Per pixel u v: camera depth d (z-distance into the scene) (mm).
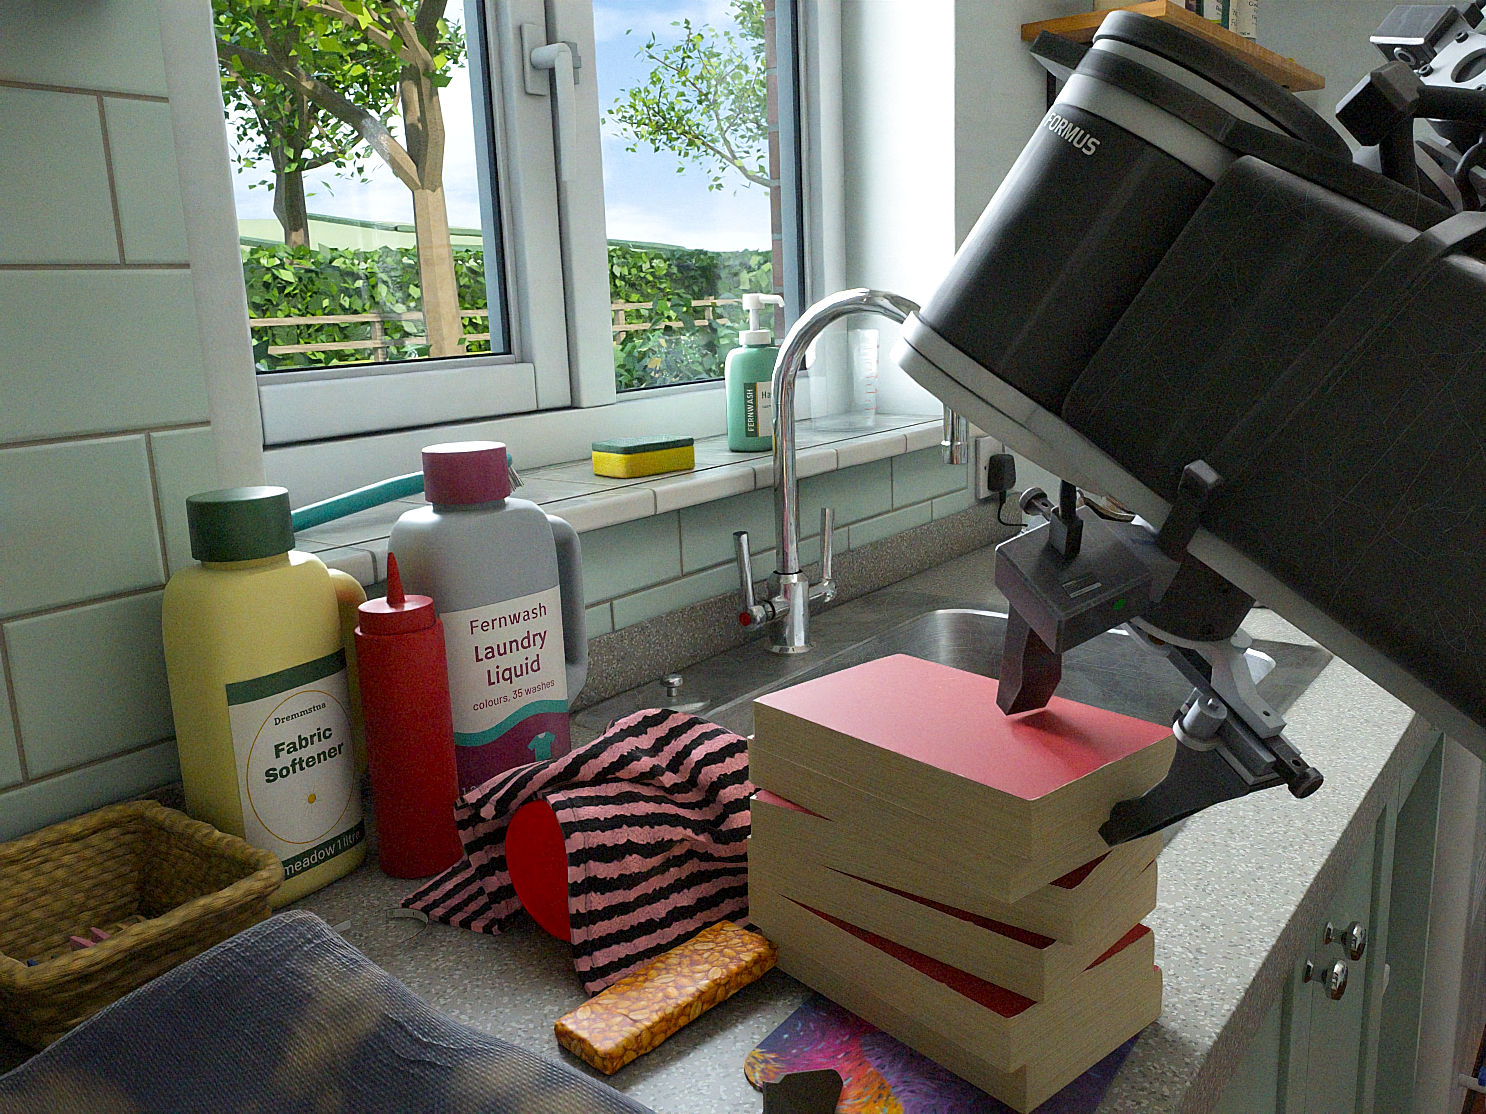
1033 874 513
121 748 759
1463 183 570
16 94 676
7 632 700
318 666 741
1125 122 230
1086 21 1601
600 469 1179
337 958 550
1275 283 201
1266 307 201
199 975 542
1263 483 197
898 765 540
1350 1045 1190
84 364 719
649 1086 561
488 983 650
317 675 741
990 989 532
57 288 703
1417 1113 1614
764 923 638
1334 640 202
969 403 245
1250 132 219
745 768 703
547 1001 632
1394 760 930
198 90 766
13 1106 489
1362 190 200
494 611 824
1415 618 181
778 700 613
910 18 1549
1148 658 1239
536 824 684
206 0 765
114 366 733
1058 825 497
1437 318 183
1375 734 954
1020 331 241
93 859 718
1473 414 179
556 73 1183
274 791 723
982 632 1351
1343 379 191
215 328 790
